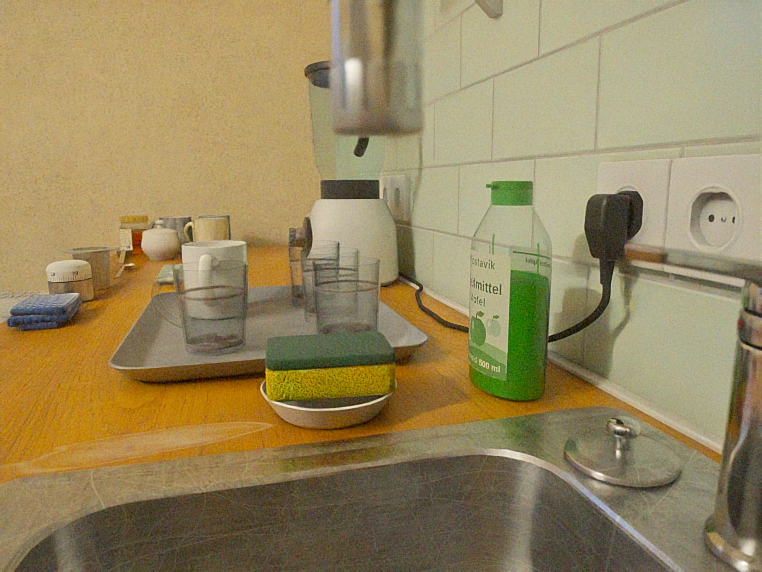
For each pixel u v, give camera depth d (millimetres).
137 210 1531
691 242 367
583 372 495
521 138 597
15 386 475
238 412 422
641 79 418
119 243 1533
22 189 1444
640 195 416
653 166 398
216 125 1549
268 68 1560
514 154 614
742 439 235
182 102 1515
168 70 1491
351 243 888
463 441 367
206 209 1581
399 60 112
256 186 1607
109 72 1453
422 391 463
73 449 360
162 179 1535
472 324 466
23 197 1448
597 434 358
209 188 1573
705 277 358
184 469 330
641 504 290
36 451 357
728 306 354
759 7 319
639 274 433
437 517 353
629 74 431
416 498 348
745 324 232
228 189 1588
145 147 1509
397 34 111
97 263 916
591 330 497
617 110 447
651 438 366
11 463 341
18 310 662
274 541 326
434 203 863
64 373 510
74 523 284
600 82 465
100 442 371
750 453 232
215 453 356
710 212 363
